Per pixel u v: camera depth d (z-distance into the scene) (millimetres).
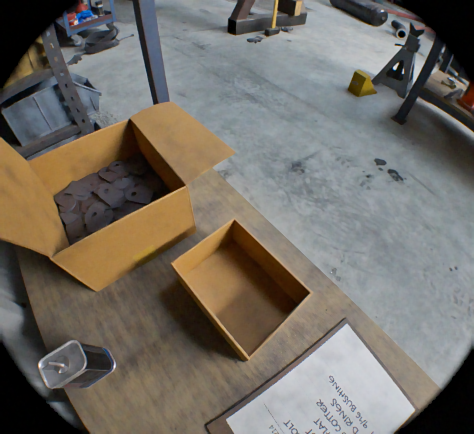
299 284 397
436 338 611
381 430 321
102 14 1736
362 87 1348
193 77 1421
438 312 657
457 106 995
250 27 1972
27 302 520
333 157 1042
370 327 431
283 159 1015
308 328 428
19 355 362
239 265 489
